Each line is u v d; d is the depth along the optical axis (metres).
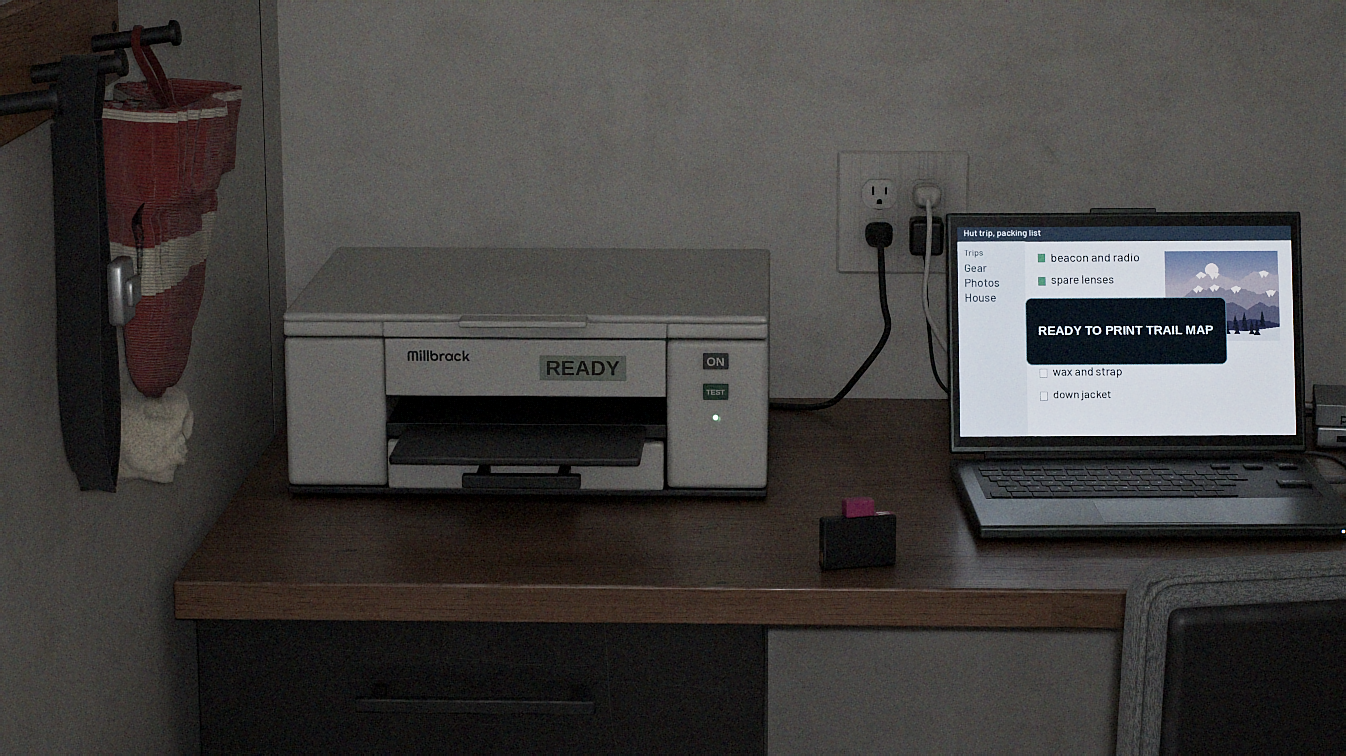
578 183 2.958
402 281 2.714
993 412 2.687
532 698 2.369
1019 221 2.703
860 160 2.937
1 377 1.908
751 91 2.931
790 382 2.995
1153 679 1.888
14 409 1.941
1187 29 2.901
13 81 1.856
